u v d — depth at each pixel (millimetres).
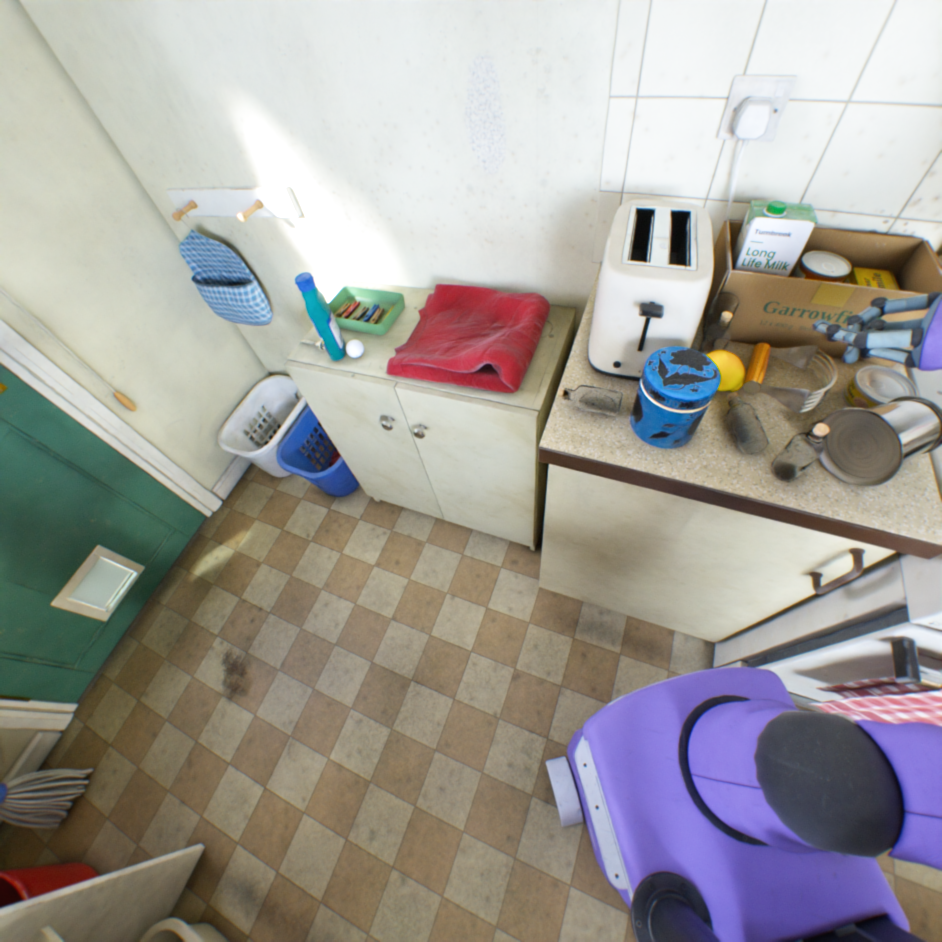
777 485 556
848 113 550
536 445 928
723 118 607
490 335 961
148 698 1360
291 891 1029
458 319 1023
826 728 335
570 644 1301
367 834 1085
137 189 1194
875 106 532
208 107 920
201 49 814
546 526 934
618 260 578
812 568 675
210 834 1120
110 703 1364
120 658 1452
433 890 1000
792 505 537
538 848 1023
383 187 943
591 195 793
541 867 1000
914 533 492
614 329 622
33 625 1208
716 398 653
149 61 872
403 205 964
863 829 290
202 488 1682
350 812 1118
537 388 884
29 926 681
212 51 811
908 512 507
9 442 1063
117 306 1230
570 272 949
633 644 1274
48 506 1186
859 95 530
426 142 824
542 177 800
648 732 521
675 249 690
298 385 1107
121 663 1441
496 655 1313
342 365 1009
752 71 556
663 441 600
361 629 1413
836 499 532
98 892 806
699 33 546
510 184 835
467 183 866
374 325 1023
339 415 1159
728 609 936
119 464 1354
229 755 1234
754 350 668
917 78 494
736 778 410
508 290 1056
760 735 378
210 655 1422
